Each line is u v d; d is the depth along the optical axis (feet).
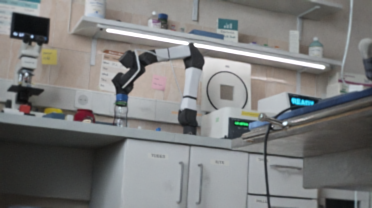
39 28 9.313
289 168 9.247
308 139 4.261
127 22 10.890
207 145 8.875
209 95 10.602
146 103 10.654
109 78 10.600
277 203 9.208
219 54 11.239
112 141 9.012
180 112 9.693
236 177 9.032
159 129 10.105
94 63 10.529
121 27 10.044
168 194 8.619
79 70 10.443
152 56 9.363
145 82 10.837
